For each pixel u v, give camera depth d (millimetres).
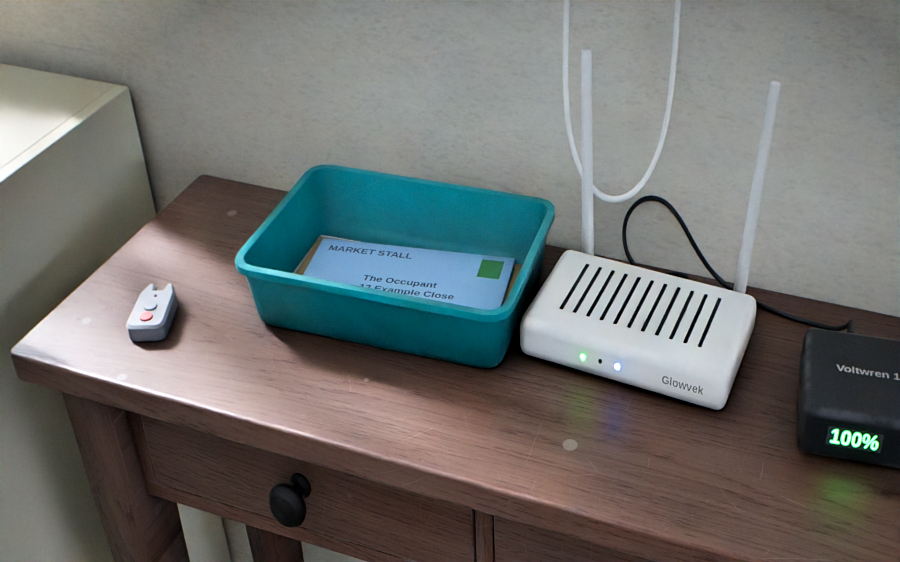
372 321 810
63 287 989
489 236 910
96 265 1028
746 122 836
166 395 791
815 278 885
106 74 1043
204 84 1007
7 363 936
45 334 848
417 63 914
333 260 897
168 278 906
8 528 973
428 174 969
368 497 822
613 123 878
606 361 781
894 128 798
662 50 831
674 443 747
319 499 844
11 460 962
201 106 1022
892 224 837
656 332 781
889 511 696
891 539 678
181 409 790
